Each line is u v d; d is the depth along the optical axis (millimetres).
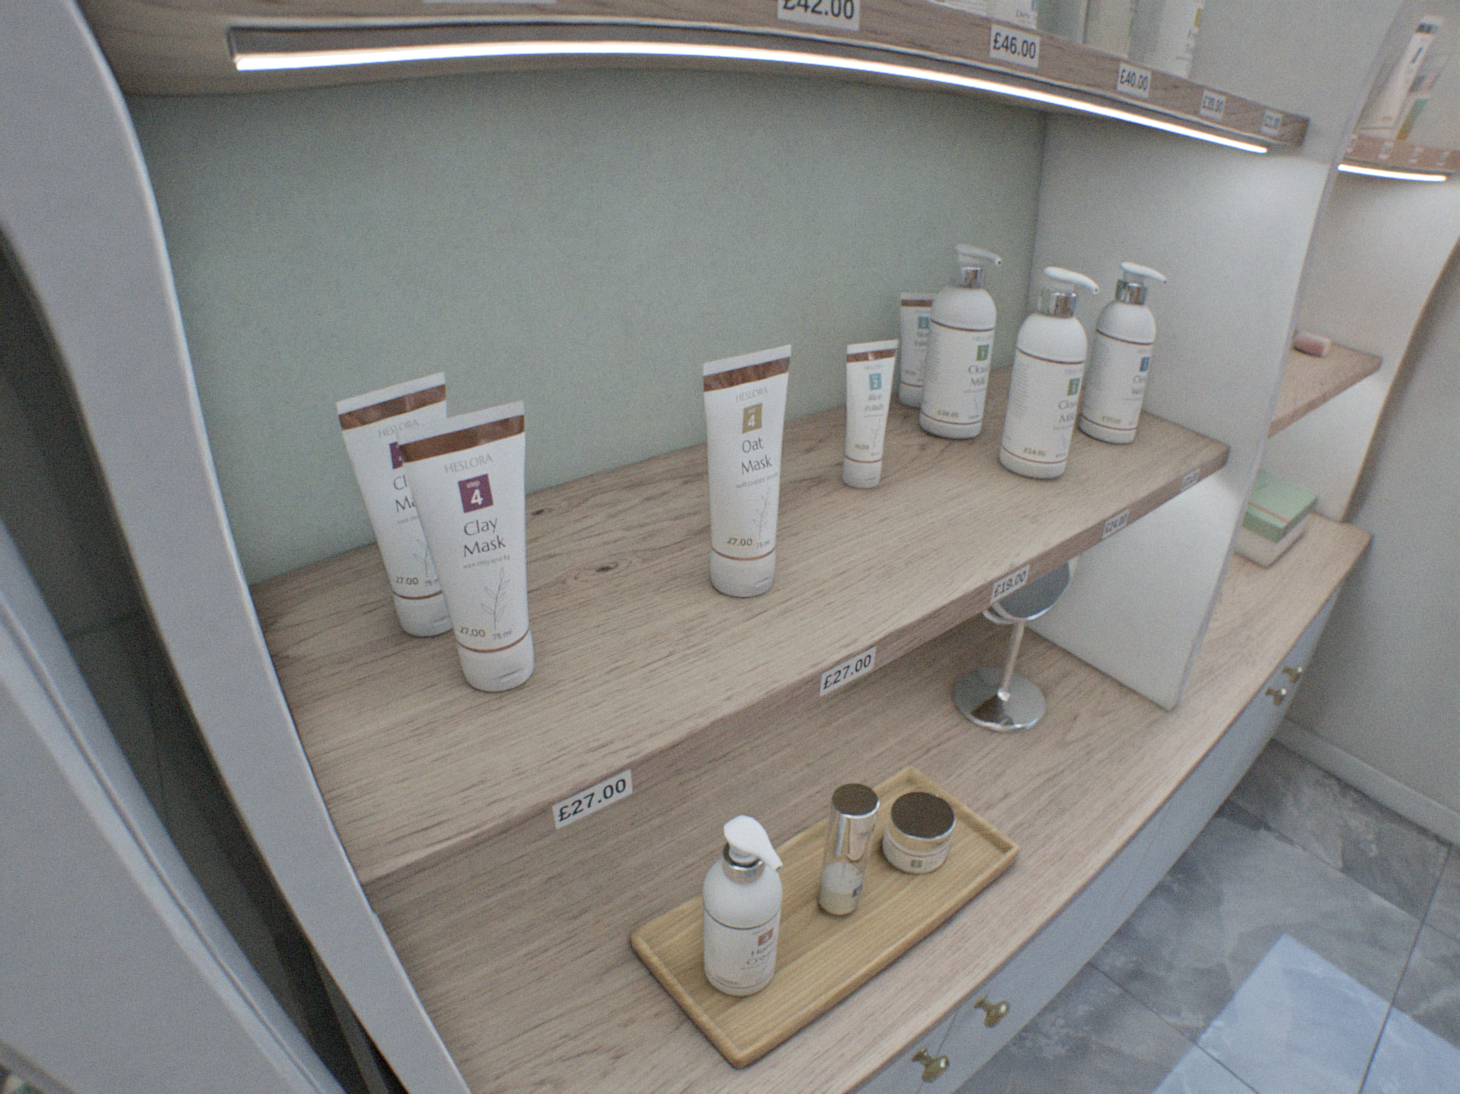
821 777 838
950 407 707
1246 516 1229
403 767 368
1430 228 1115
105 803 179
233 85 315
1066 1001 1209
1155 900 1376
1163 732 888
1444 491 1296
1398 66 911
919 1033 587
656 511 593
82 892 172
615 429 641
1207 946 1272
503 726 396
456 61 336
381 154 435
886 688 962
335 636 454
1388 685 1478
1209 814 1366
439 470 360
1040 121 790
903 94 662
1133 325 675
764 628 473
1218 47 622
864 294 744
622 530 568
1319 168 593
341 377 486
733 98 567
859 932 668
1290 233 633
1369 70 549
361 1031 563
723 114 569
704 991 617
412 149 446
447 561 378
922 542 562
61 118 133
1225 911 1335
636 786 390
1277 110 537
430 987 605
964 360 683
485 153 477
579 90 493
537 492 617
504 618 400
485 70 415
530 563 528
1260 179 637
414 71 364
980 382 698
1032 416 632
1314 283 1284
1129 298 674
